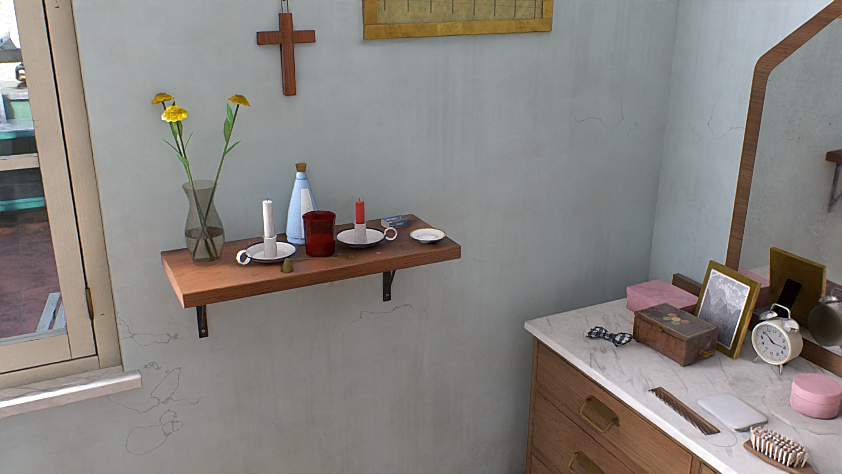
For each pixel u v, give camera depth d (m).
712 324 1.848
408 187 1.837
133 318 1.637
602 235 2.160
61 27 1.443
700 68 1.997
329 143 1.714
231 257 1.589
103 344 1.661
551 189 2.030
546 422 1.990
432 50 1.756
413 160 1.821
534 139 1.957
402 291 1.919
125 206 1.559
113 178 1.533
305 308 1.813
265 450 1.883
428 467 2.134
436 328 2.001
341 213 1.779
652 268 2.269
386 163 1.792
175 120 1.364
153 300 1.644
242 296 1.472
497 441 2.222
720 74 1.942
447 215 1.910
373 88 1.720
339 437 1.969
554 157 2.003
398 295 1.918
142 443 1.733
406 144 1.800
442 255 1.648
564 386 1.893
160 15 1.480
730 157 1.952
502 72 1.856
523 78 1.887
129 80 1.491
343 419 1.958
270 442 1.882
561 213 2.070
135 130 1.524
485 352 2.100
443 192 1.885
